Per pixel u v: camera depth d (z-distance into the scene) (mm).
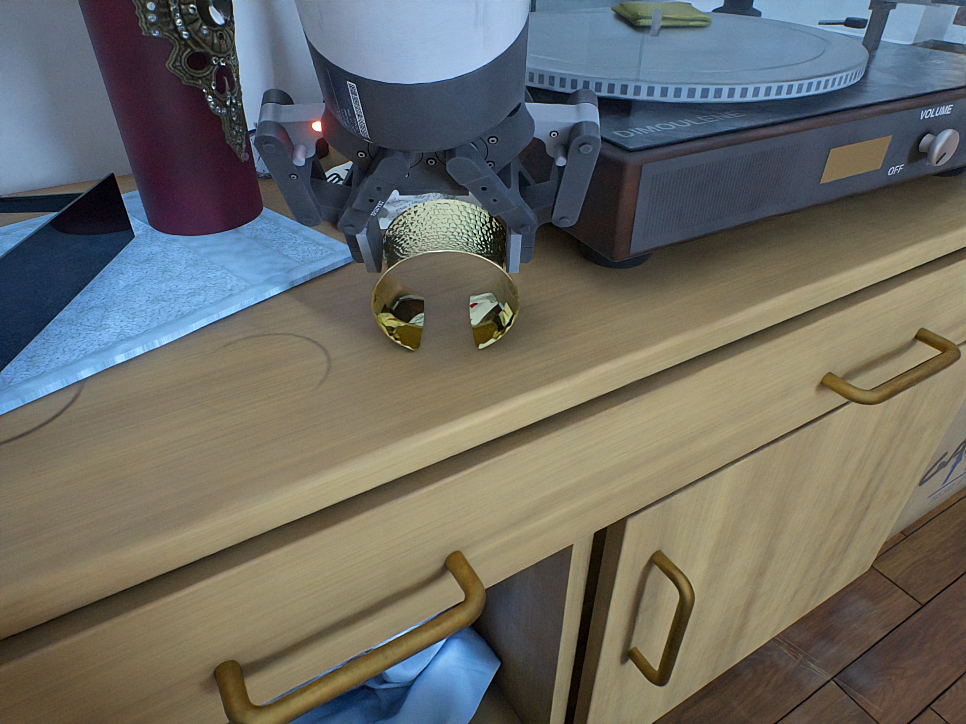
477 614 296
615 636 483
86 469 261
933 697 809
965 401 838
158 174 402
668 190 348
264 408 292
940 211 478
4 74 494
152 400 296
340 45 190
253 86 587
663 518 423
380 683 637
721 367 363
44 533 235
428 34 181
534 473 321
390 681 625
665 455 381
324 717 589
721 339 361
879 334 453
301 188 280
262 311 359
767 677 829
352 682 269
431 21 178
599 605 466
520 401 299
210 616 255
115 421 284
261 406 293
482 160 261
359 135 225
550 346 333
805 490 536
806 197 411
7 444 272
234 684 266
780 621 707
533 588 508
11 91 501
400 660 279
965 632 881
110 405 293
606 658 497
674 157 339
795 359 405
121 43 358
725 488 450
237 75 405
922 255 440
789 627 886
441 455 289
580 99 258
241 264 394
